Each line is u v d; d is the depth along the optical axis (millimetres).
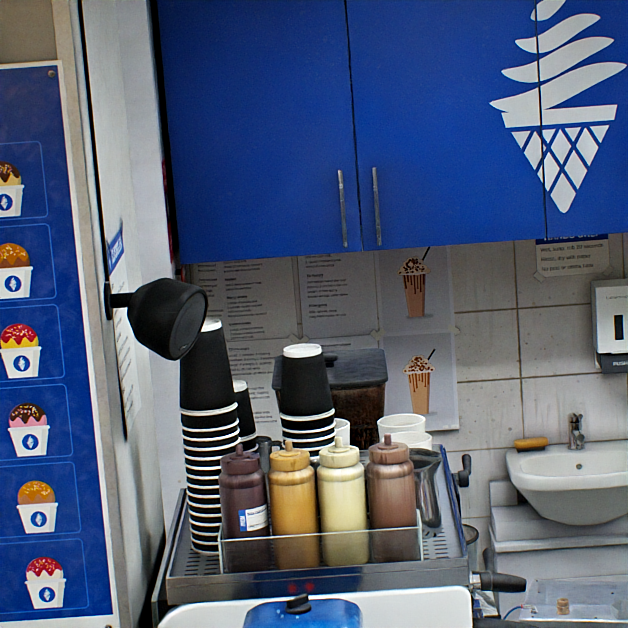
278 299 5176
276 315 5187
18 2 2543
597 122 4732
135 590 2819
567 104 4723
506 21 4681
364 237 4797
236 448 2735
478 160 4754
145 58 4615
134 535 2853
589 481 4951
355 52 4698
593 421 5248
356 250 4804
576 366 5215
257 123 4737
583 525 5134
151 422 3186
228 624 2735
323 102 4725
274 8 4677
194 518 2857
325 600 2598
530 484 4982
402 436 3122
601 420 5247
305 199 4777
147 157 4666
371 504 2737
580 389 5229
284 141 4746
